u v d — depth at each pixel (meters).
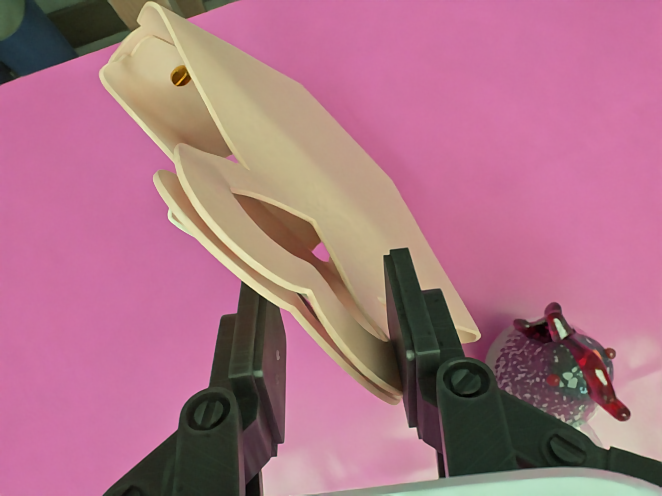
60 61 0.958
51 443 0.370
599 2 0.428
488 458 0.089
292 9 0.445
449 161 0.403
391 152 0.408
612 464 0.093
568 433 0.094
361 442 0.357
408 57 0.427
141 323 0.387
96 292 0.395
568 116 0.406
